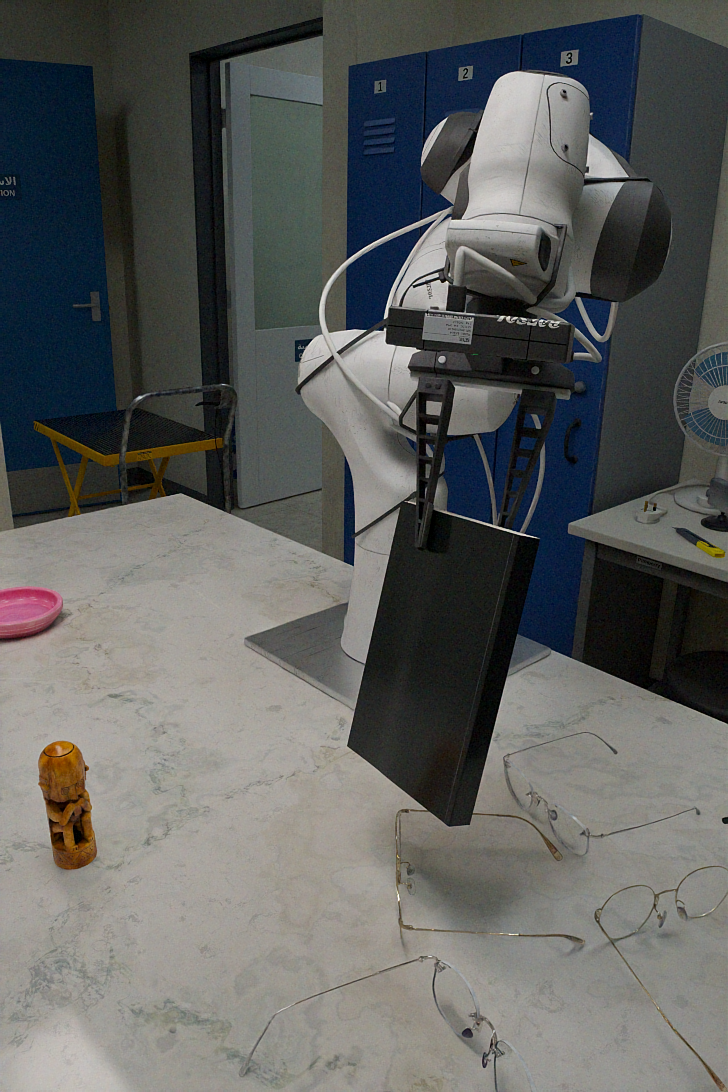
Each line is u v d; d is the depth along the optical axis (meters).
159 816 0.758
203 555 1.378
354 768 0.834
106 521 1.531
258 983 0.587
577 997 0.579
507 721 0.920
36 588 1.165
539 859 0.713
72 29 3.826
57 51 3.810
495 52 1.914
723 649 2.335
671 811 0.776
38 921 0.634
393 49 2.389
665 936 0.632
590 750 0.869
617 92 1.723
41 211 3.775
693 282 2.077
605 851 0.723
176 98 3.659
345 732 0.895
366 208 2.333
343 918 0.647
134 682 0.985
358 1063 0.529
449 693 0.599
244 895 0.668
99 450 2.868
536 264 0.560
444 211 1.075
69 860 0.686
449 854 0.718
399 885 0.682
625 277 0.682
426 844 0.730
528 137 0.592
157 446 2.932
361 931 0.635
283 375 4.283
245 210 3.864
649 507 1.927
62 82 3.649
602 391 1.923
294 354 4.298
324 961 0.607
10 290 3.812
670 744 0.881
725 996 0.579
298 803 0.780
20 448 4.054
